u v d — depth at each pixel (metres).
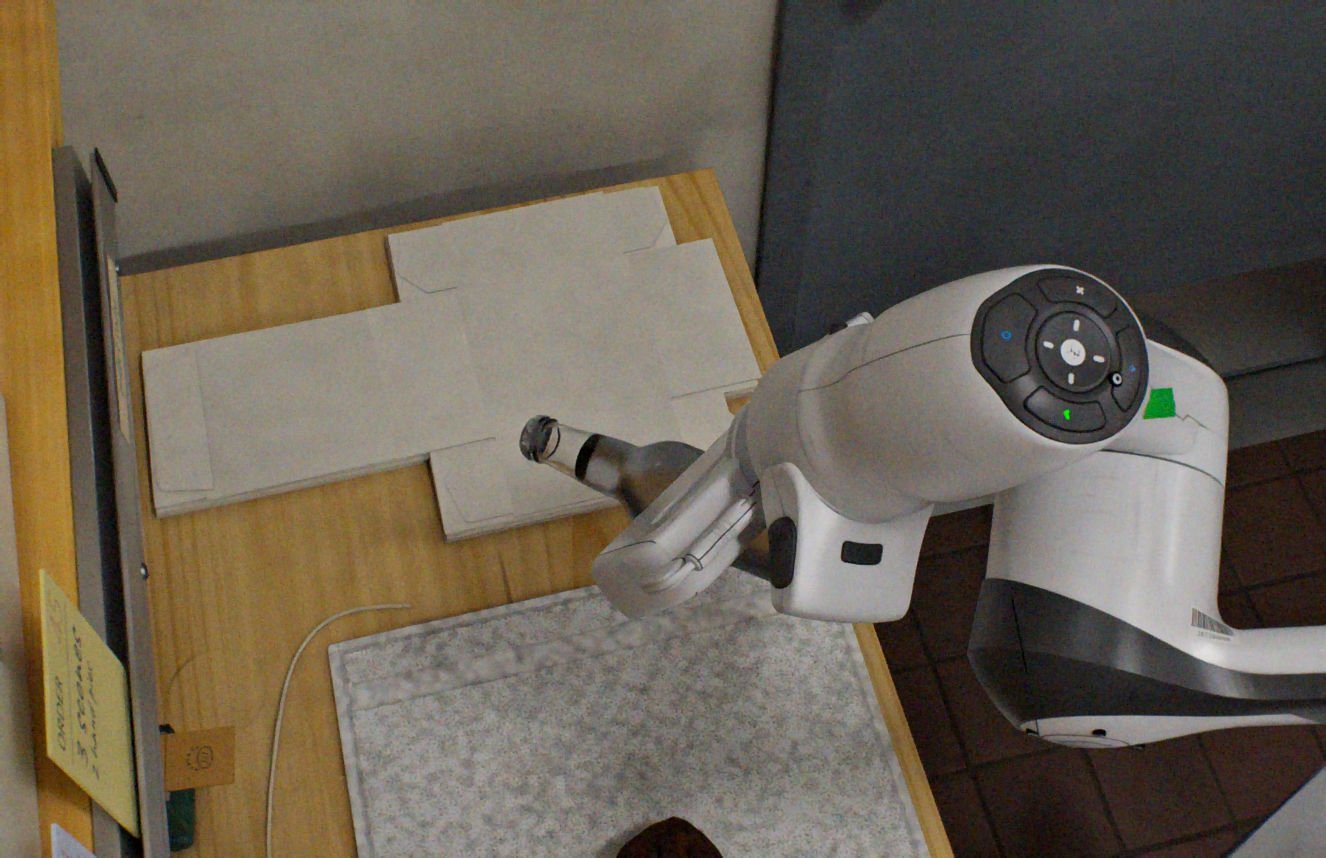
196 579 1.165
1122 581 0.602
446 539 1.182
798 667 1.131
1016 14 1.540
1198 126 1.779
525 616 1.149
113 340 0.736
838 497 0.659
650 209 1.340
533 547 1.184
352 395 1.235
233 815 1.072
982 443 0.570
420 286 1.293
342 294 1.306
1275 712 0.599
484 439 1.217
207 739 1.013
